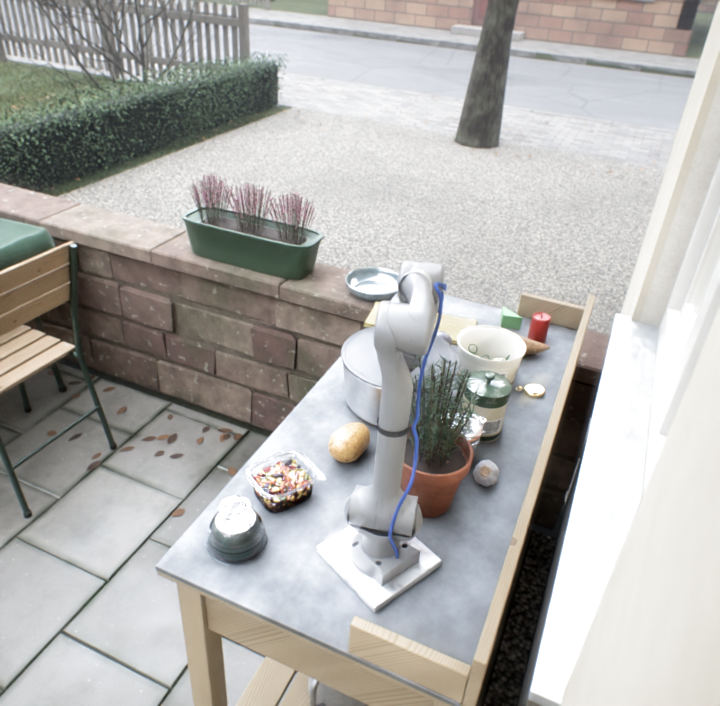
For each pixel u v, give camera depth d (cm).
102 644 190.5
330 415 147.5
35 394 287.0
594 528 108.4
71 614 198.0
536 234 480.7
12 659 185.1
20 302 205.2
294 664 111.3
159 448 262.3
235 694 180.3
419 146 663.6
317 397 152.8
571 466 220.6
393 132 704.6
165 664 186.5
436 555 115.8
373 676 103.1
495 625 92.0
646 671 42.9
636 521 65.2
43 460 252.8
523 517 109.6
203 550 113.8
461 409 110.1
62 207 279.3
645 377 147.7
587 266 437.6
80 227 262.6
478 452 139.7
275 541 116.4
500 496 129.0
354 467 133.6
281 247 227.3
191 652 122.4
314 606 105.7
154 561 216.1
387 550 108.7
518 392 159.2
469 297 390.0
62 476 246.2
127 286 268.2
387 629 95.2
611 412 135.8
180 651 190.0
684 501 46.2
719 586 32.8
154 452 260.1
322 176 565.4
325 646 100.7
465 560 115.2
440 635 102.6
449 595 108.9
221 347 263.2
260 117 720.3
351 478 130.9
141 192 507.3
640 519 63.1
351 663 103.9
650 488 62.5
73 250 212.7
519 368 168.2
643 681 43.0
